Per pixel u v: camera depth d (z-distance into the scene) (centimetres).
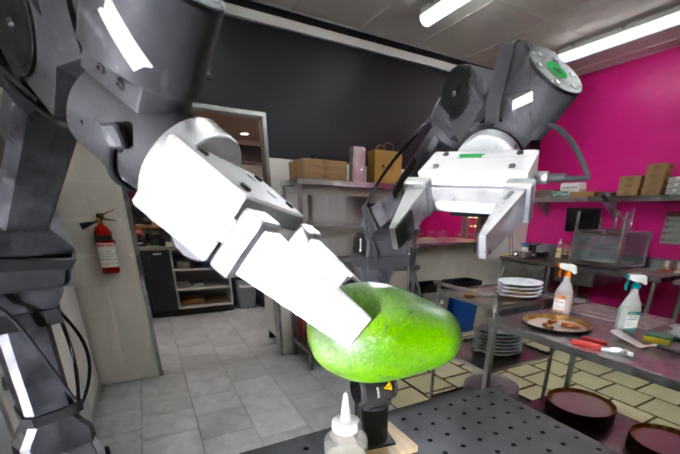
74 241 274.0
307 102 323.7
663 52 351.9
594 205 428.1
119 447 231.7
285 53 304.5
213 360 366.3
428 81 373.0
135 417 264.9
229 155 23.1
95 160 266.2
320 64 319.7
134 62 18.2
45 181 31.8
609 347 144.2
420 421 91.6
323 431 87.3
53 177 31.9
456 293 240.3
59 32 19.7
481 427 89.6
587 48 333.9
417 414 94.8
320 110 330.9
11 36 21.9
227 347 401.0
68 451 51.6
